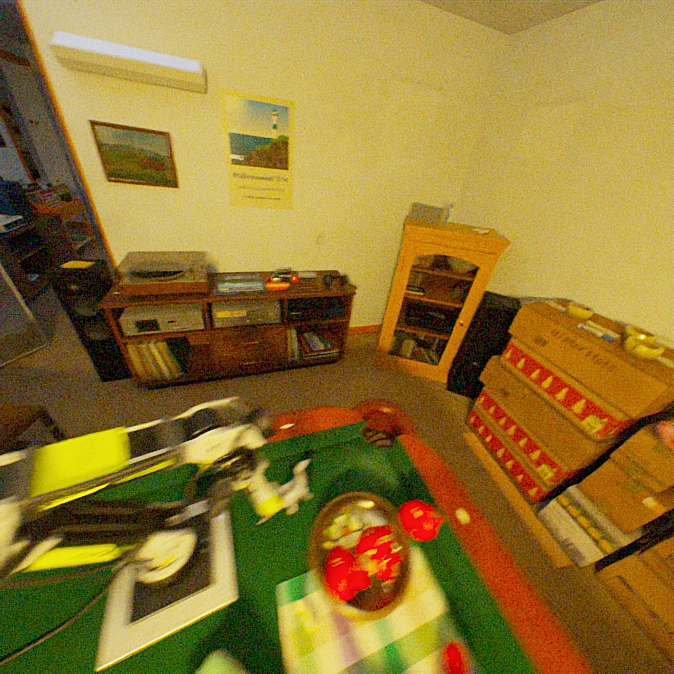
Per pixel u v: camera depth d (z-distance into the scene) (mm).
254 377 2098
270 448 761
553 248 1646
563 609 1146
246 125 1575
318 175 1850
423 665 485
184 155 1560
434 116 1885
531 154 1711
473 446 1763
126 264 1767
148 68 1263
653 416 1210
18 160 3234
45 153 4092
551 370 1342
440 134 1966
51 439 1517
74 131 1367
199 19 1299
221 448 411
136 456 343
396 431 913
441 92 1816
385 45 1583
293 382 2099
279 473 746
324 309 1968
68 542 334
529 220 1762
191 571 534
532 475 1475
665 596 1039
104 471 316
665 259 1222
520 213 1812
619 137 1324
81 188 4531
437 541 651
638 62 1240
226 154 1620
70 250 3261
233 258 1970
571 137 1506
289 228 1983
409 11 1534
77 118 1346
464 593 575
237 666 431
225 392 1940
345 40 1513
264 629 501
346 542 619
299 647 487
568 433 1277
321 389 2069
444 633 522
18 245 2591
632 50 1254
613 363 1104
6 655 446
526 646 492
